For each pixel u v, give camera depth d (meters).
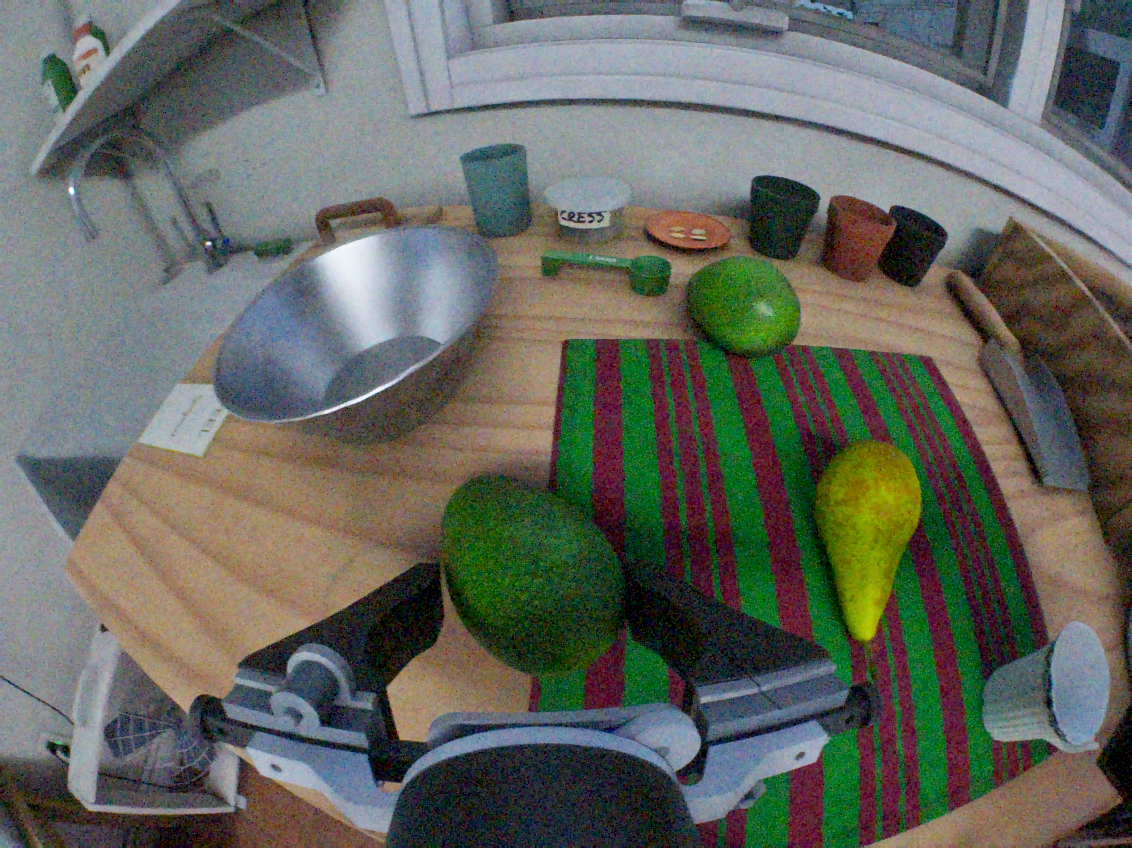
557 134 0.440
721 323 0.255
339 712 0.076
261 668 0.081
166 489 0.256
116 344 0.603
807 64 0.292
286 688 0.065
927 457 0.221
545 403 0.277
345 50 0.369
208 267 0.612
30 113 0.231
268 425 0.288
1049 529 0.168
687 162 0.430
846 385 0.266
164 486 0.258
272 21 0.323
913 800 0.104
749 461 0.235
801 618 0.176
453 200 0.542
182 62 0.349
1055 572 0.149
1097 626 0.113
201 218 0.628
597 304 0.340
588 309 0.337
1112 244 0.211
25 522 0.416
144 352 0.679
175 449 0.279
